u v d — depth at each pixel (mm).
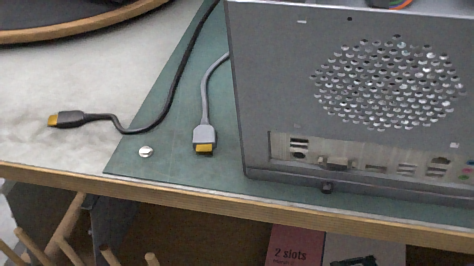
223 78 535
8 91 548
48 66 574
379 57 300
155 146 474
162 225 1109
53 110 521
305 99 345
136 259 1054
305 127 369
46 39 588
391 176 399
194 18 618
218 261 1039
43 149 483
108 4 603
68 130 499
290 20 293
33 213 907
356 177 406
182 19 622
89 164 466
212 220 1109
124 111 513
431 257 1011
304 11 285
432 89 311
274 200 424
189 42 577
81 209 1153
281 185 432
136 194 459
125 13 597
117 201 825
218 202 435
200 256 1049
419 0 610
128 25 621
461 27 269
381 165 393
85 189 476
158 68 557
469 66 290
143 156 464
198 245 1068
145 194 455
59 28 580
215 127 486
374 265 947
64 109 521
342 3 616
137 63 566
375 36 288
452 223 395
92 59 577
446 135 342
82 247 1083
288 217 429
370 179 404
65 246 841
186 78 539
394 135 354
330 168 409
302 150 401
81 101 528
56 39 611
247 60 327
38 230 970
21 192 812
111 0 585
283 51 314
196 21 613
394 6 592
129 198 469
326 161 398
